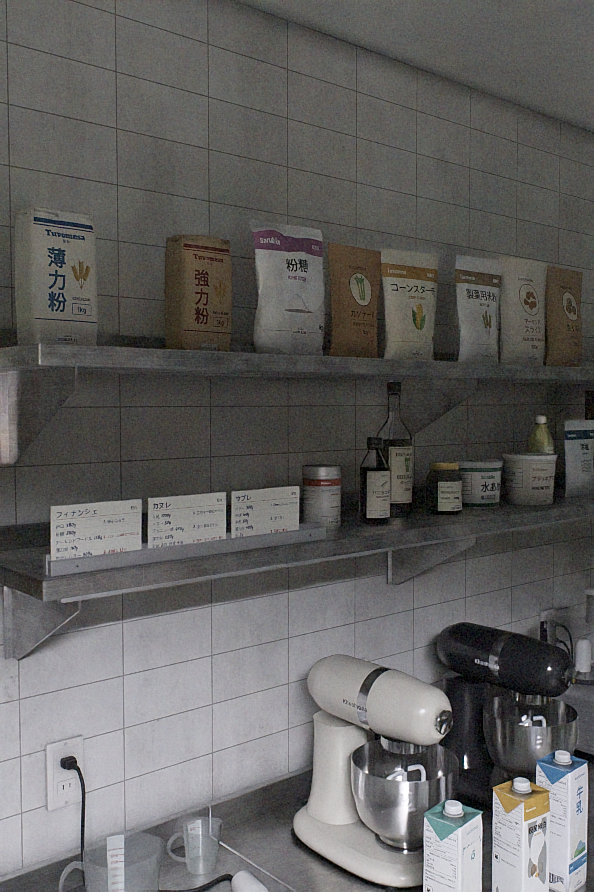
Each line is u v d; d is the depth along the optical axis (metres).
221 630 1.774
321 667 1.748
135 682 1.649
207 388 1.727
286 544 1.532
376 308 1.824
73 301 1.340
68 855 1.546
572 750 1.844
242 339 1.778
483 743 1.999
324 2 1.738
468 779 1.911
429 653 2.197
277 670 1.875
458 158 2.189
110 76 1.563
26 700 1.510
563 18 1.811
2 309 1.454
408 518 1.871
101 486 1.586
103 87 1.555
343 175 1.939
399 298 1.892
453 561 2.243
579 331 2.318
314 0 1.729
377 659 2.075
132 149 1.598
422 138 2.100
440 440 2.190
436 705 1.563
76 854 1.551
